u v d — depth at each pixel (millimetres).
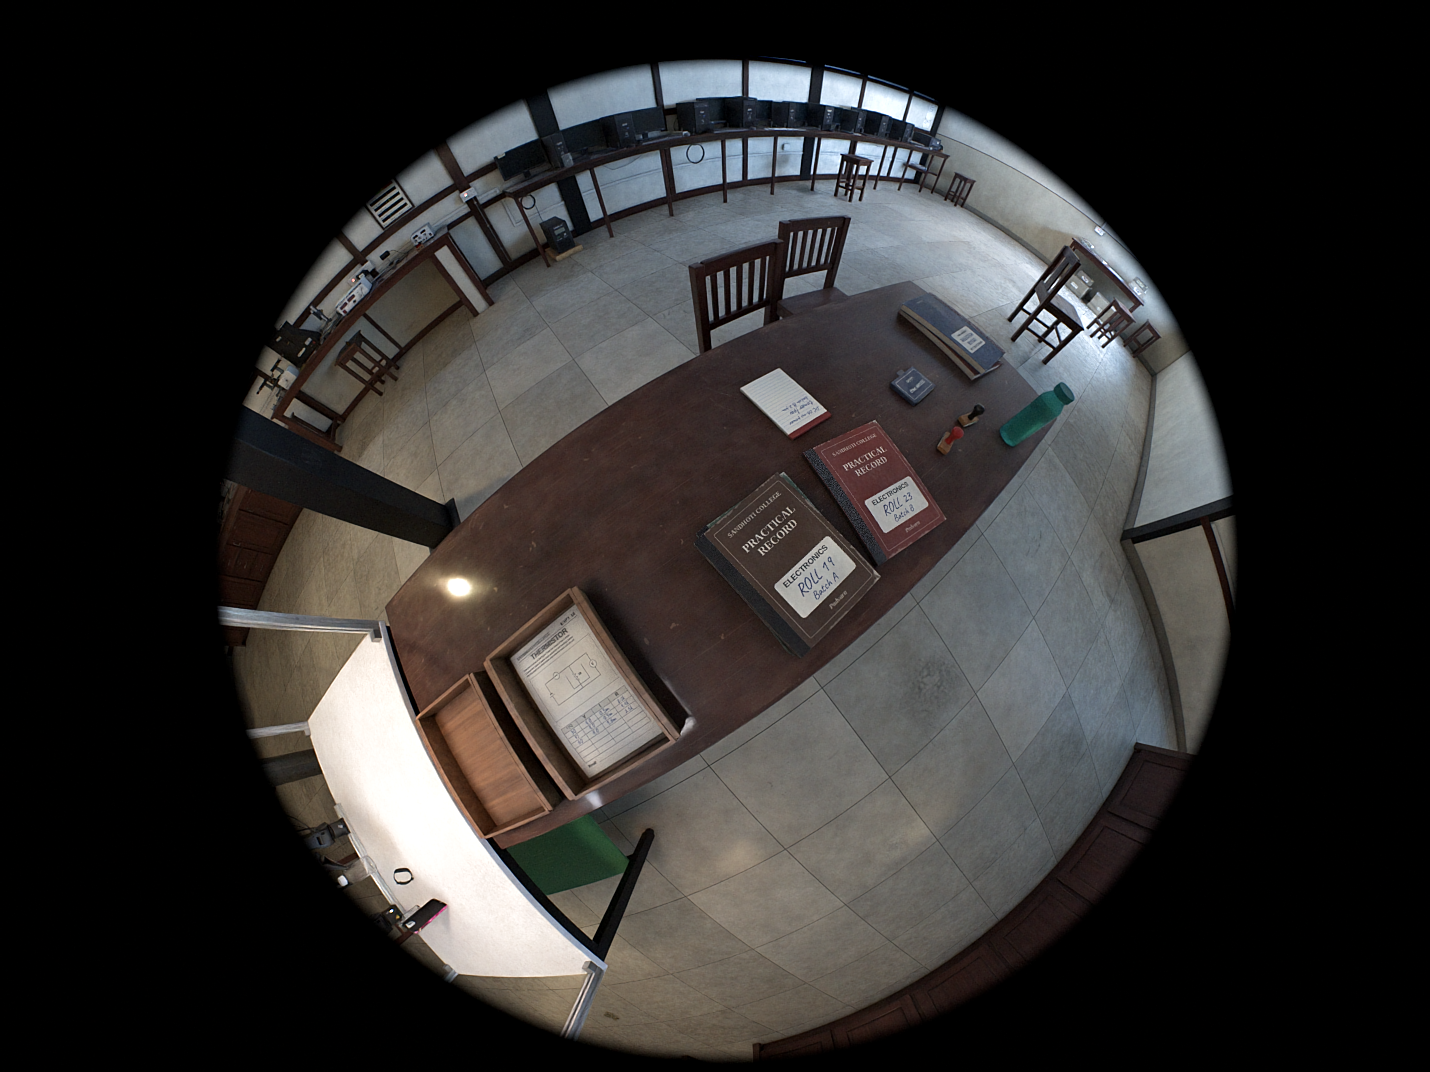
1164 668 1026
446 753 471
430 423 1597
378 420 1685
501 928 376
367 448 1623
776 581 517
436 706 476
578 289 1811
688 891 1001
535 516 597
